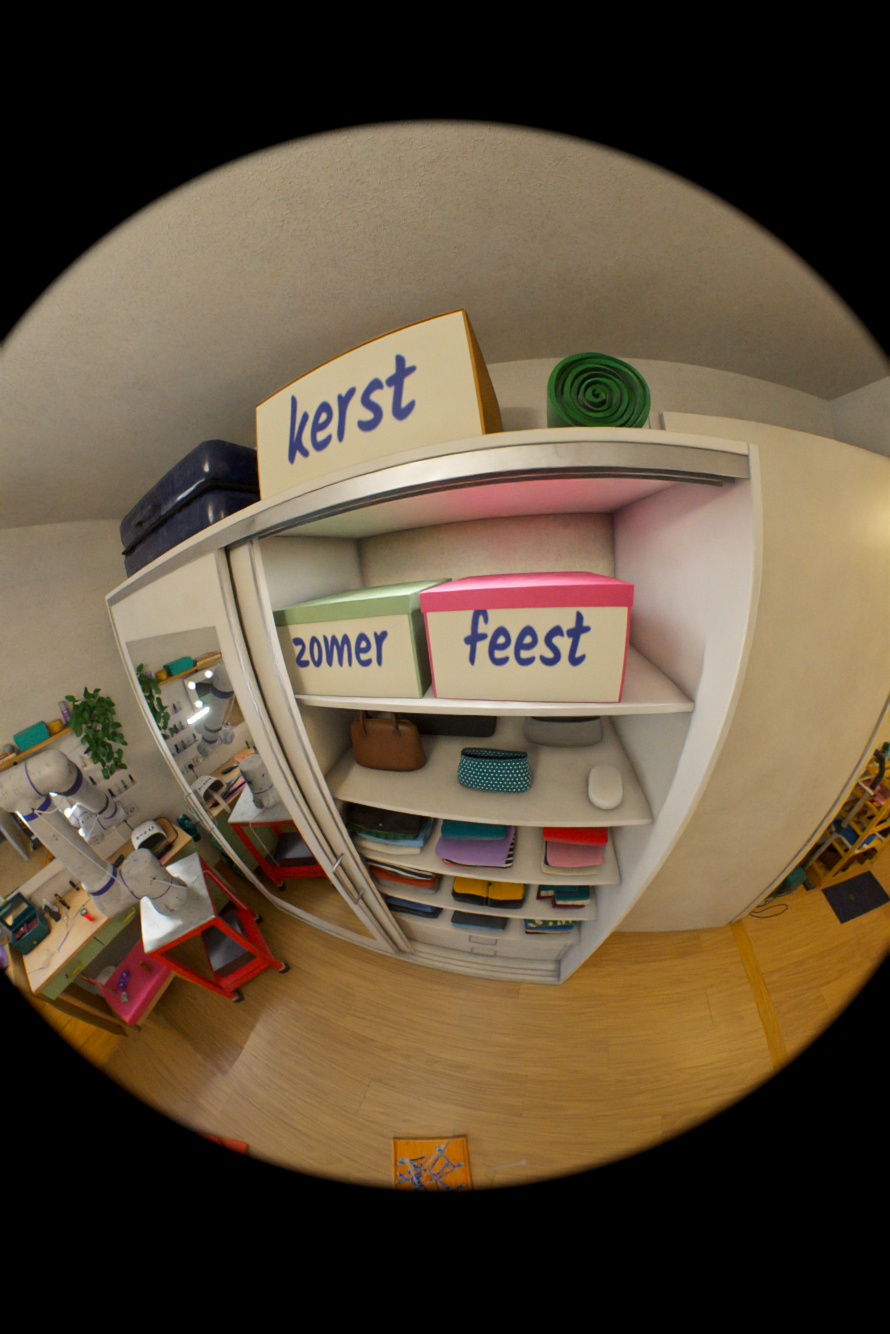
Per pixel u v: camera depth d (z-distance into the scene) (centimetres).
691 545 36.3
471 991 87.6
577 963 68.5
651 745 54.3
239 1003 67.9
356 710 96.2
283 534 60.9
